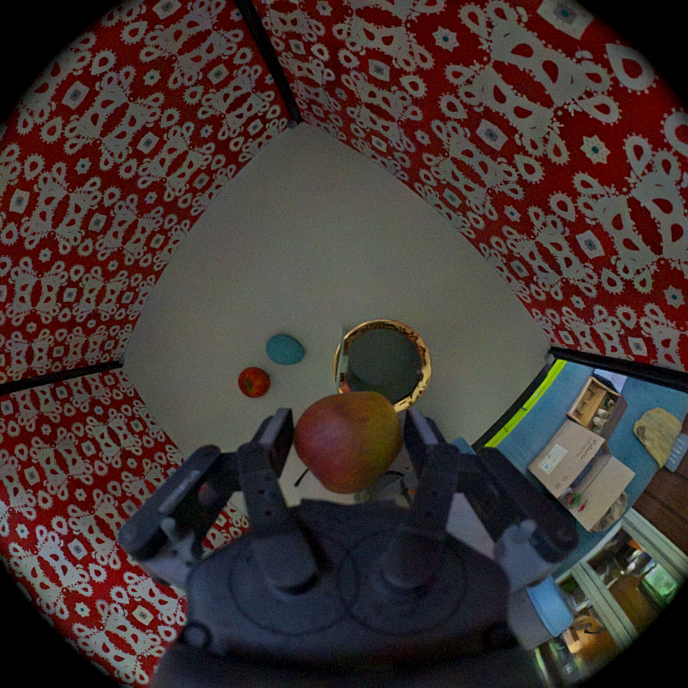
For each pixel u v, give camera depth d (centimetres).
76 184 15.1
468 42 7.8
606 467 57.1
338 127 38.0
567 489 66.1
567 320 31.7
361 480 10.6
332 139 43.3
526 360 43.8
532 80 7.7
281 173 45.3
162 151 25.7
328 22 11.3
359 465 10.4
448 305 44.7
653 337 13.7
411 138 28.4
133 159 21.9
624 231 11.5
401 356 46.2
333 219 45.3
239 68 20.7
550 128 10.9
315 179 44.7
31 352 20.3
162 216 38.1
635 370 18.2
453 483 6.2
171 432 55.1
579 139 9.2
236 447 52.7
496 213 29.3
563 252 22.8
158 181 30.4
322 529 5.3
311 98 31.9
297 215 45.9
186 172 34.4
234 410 51.6
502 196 25.2
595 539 49.1
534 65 6.1
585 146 9.2
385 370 46.8
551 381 105.2
